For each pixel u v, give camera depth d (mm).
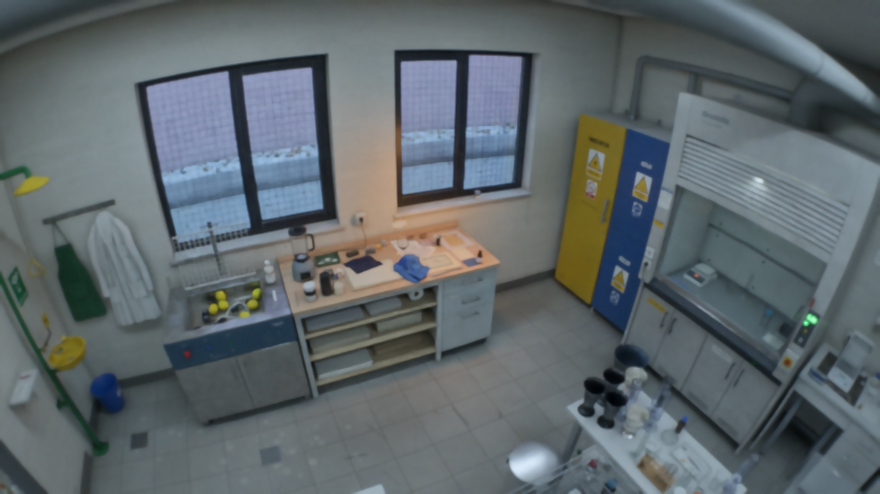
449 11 2925
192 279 3026
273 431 2928
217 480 2492
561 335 4005
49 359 1987
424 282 3148
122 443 2596
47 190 2137
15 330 1838
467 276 3354
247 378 2831
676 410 3123
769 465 2507
